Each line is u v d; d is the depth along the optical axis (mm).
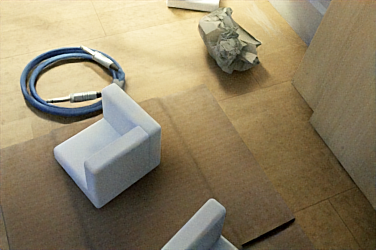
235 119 669
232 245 500
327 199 586
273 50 790
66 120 641
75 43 758
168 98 676
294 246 528
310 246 530
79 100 639
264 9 876
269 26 838
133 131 534
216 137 632
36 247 500
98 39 770
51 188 553
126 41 773
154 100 671
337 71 620
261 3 889
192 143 621
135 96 685
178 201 556
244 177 589
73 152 568
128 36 783
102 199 530
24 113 643
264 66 758
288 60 775
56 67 714
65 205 539
